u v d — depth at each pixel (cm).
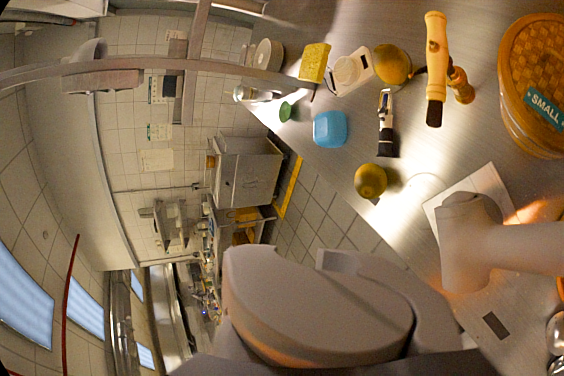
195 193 264.4
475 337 20.2
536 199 14.5
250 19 144.3
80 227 186.0
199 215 290.5
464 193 18.0
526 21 5.6
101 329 178.7
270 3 74.9
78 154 145.7
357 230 159.8
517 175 17.3
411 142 33.5
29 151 92.8
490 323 18.4
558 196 11.1
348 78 40.5
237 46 177.9
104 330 186.4
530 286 13.7
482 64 18.8
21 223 77.0
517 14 9.7
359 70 39.7
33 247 90.3
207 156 213.0
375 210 42.3
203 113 206.7
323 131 48.5
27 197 90.5
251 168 215.3
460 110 24.3
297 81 51.4
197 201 273.9
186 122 46.0
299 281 5.8
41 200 116.2
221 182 208.9
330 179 54.2
